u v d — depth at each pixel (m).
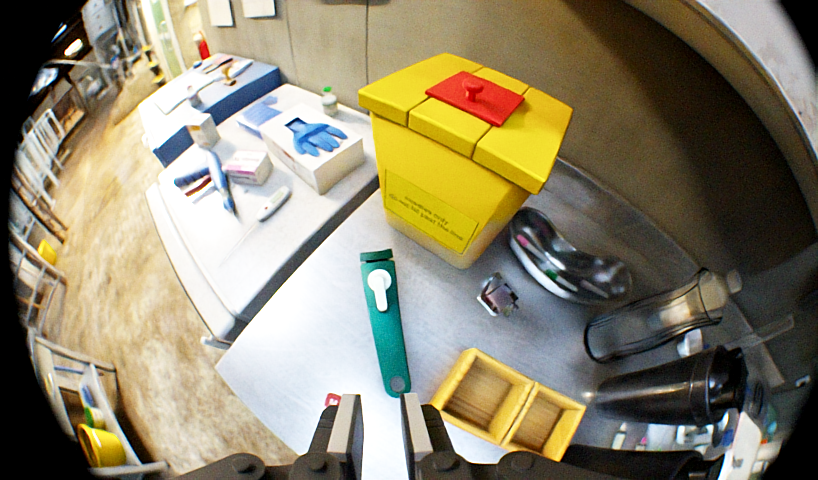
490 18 0.302
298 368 0.258
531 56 0.317
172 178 0.435
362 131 0.570
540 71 0.327
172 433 0.555
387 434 0.231
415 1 0.332
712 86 0.159
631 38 0.204
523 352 0.303
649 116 0.263
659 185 0.318
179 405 0.671
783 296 0.152
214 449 0.611
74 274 0.682
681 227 0.327
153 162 1.475
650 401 0.166
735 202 0.215
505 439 0.202
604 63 0.257
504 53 0.337
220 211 0.410
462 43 0.360
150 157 1.504
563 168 0.412
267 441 0.732
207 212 0.404
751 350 0.256
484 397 0.262
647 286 0.378
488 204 0.218
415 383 0.270
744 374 0.078
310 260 0.337
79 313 0.572
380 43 0.438
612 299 0.343
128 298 0.857
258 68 0.660
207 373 0.828
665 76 0.206
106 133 1.693
